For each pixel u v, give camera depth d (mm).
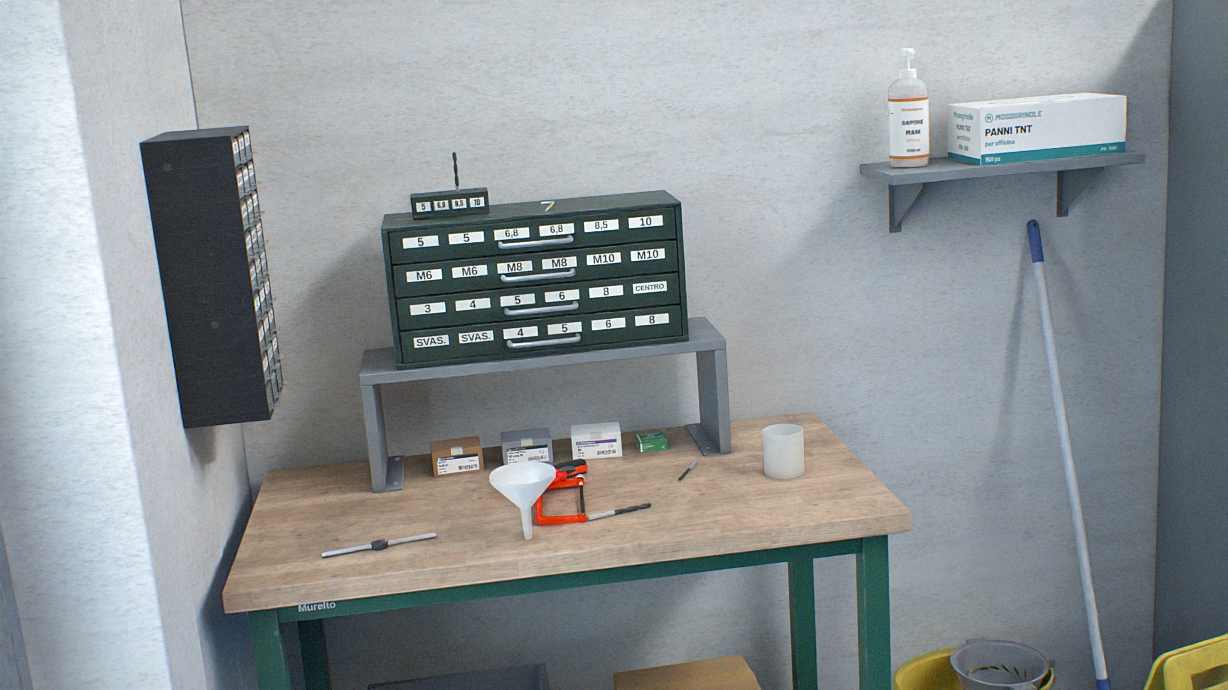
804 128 2957
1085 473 3251
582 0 2828
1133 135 3065
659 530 2433
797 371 3088
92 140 1941
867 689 2557
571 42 2845
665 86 2894
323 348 2927
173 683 2098
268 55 2768
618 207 2674
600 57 2861
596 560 2376
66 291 1930
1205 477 3055
